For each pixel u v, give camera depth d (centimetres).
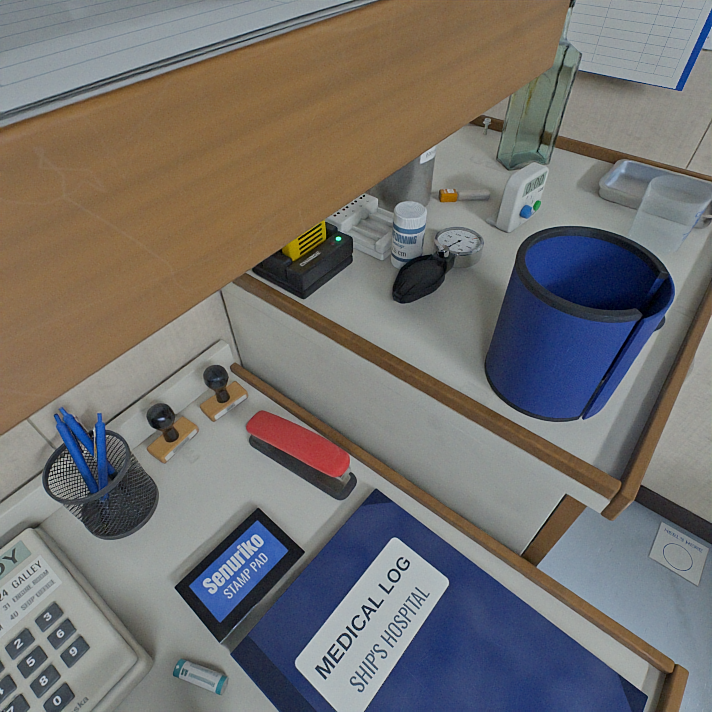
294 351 58.1
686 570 120.0
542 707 40.3
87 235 7.9
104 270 8.4
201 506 54.3
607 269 42.1
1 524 49.0
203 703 42.0
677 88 70.6
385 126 13.1
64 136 7.0
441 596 46.2
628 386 46.4
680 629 111.4
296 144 10.8
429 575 47.5
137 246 8.7
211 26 12.7
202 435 60.7
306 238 54.1
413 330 51.9
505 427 41.3
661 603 115.2
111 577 49.2
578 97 82.8
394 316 53.4
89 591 45.8
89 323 8.7
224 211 10.0
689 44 66.9
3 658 40.9
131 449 59.1
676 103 74.8
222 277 10.8
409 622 44.7
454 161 78.1
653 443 40.0
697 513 121.9
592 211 67.6
